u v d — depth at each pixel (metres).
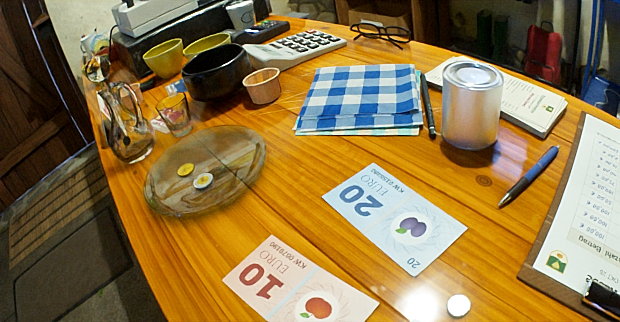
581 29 1.406
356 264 0.291
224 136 0.487
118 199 0.426
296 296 0.277
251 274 0.301
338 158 0.402
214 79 0.508
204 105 0.579
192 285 0.302
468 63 0.361
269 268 0.303
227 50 0.587
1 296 1.233
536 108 0.384
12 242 1.569
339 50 0.648
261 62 0.600
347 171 0.383
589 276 0.210
